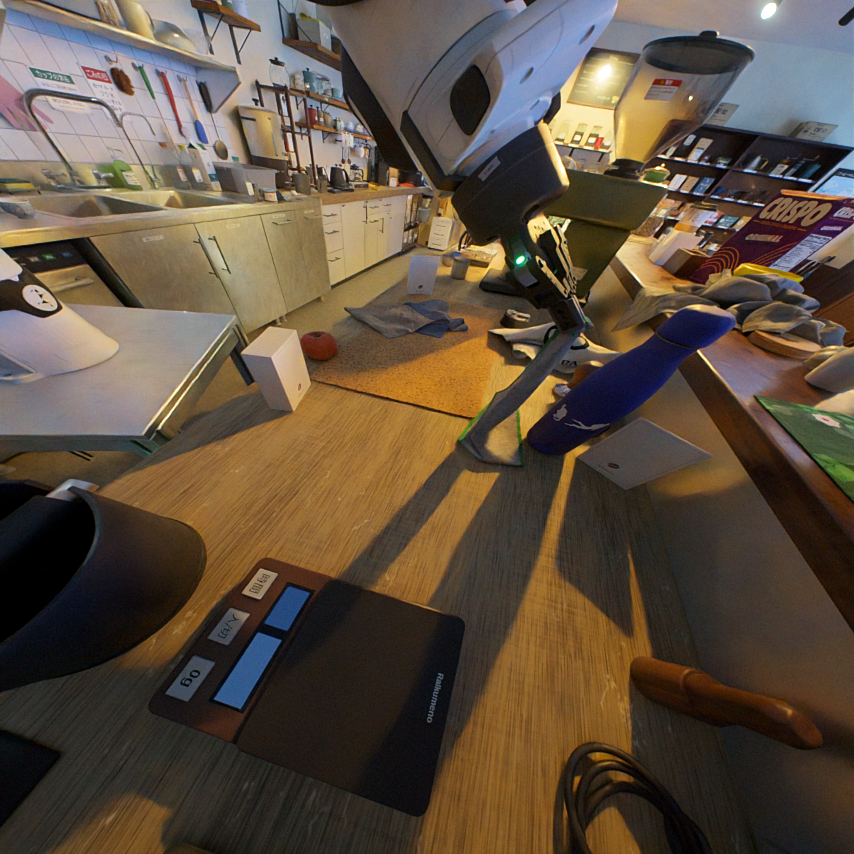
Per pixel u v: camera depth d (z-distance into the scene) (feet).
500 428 1.425
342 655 0.663
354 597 0.750
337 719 0.589
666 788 0.635
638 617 0.883
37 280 1.165
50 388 1.239
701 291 1.870
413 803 0.525
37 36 3.364
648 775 0.609
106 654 0.625
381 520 1.004
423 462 1.216
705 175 10.719
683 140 10.041
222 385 5.194
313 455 1.169
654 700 0.718
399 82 0.549
